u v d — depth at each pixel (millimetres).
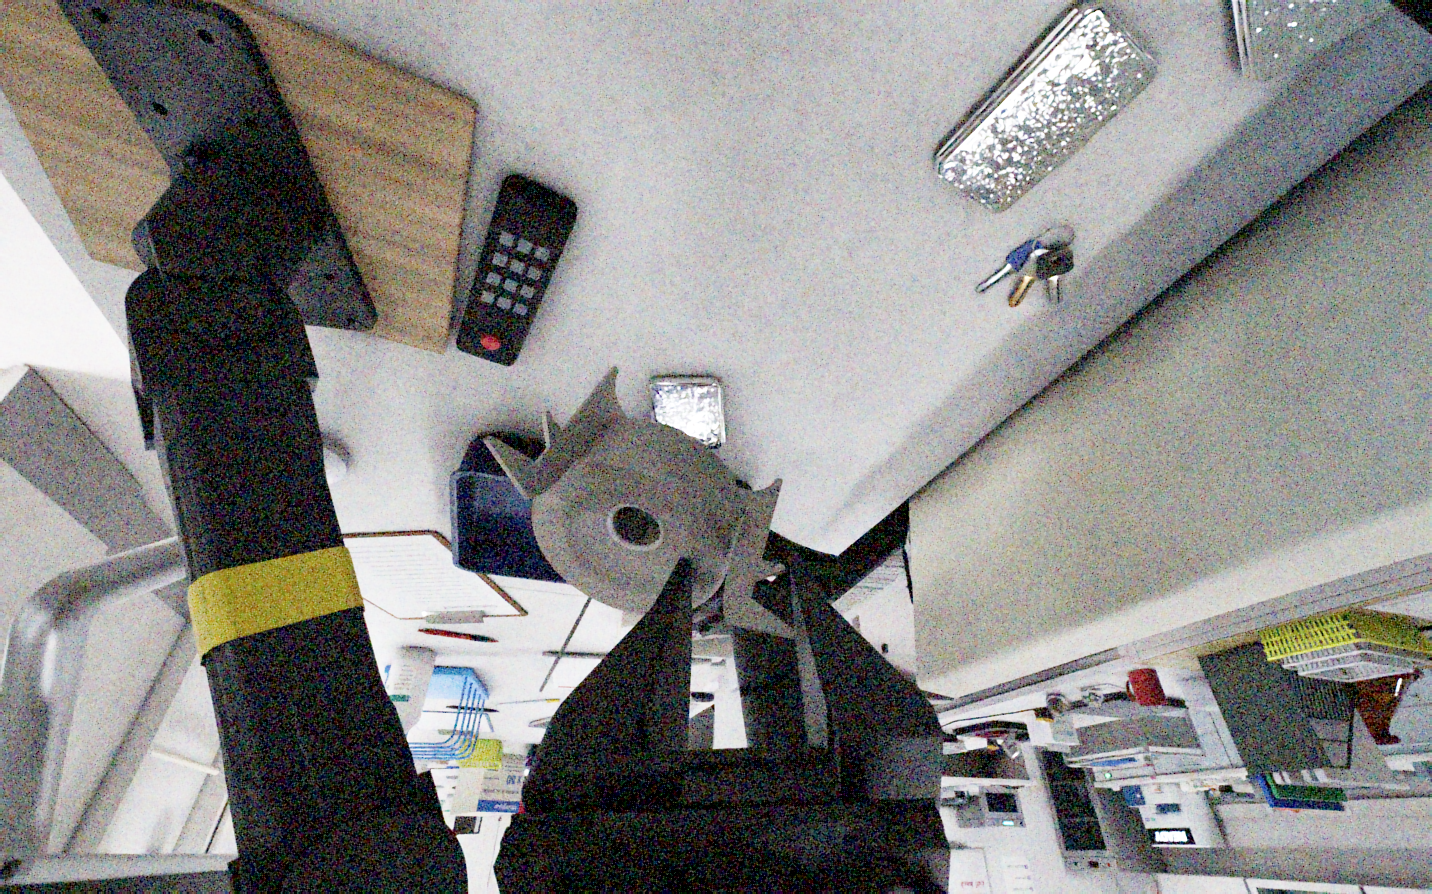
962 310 456
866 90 324
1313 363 348
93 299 444
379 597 941
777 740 398
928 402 549
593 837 106
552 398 541
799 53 309
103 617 2737
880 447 609
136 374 292
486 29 300
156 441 289
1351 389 327
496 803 2315
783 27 299
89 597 391
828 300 448
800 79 319
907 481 665
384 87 313
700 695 2618
